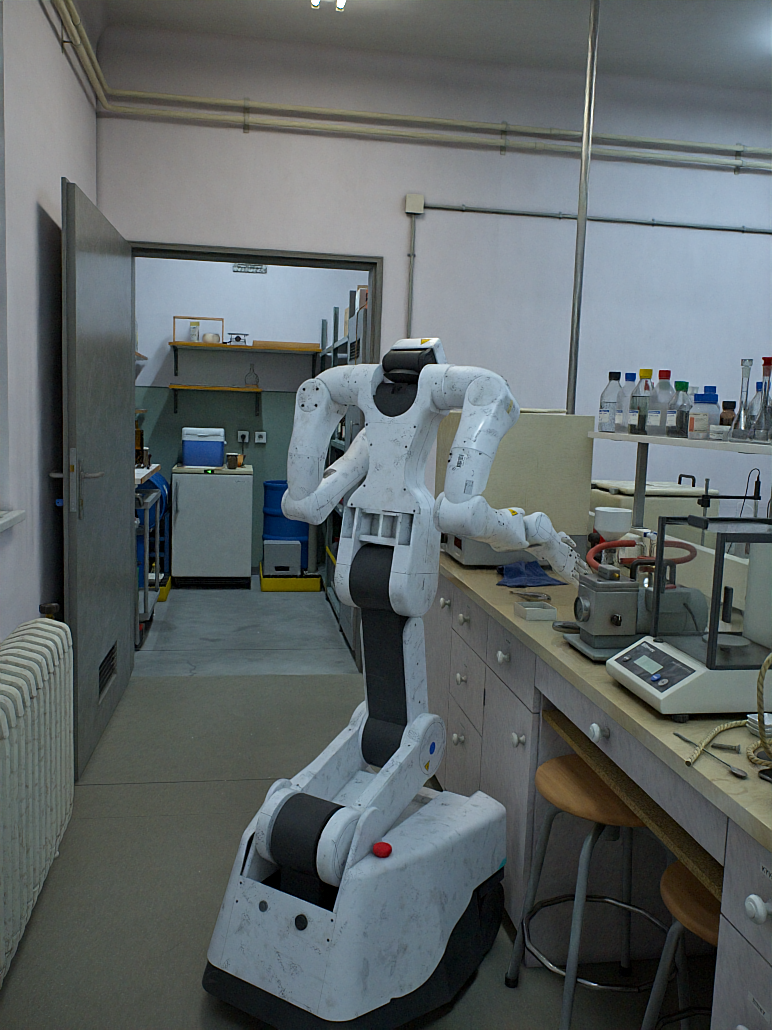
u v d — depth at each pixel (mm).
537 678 1979
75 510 2877
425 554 1981
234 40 3830
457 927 1914
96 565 3226
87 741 3128
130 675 4090
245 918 1844
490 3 3417
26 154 2610
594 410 4349
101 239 3191
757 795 1173
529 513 2777
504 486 2753
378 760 2101
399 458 1974
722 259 4359
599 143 4190
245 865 1883
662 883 1505
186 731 3485
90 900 2288
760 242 4379
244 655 4566
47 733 2070
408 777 2009
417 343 2037
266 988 1783
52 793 2145
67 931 2151
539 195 4175
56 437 3107
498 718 2267
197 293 6428
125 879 2394
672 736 1379
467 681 2576
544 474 2769
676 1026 1892
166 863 2485
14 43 2453
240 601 5807
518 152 4135
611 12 3456
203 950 2096
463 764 2605
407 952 1799
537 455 2757
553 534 2118
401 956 1790
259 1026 1847
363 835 1806
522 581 2539
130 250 3838
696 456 4465
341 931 1734
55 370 3071
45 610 2397
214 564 6100
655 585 1637
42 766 2019
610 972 2068
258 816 1980
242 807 2846
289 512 2145
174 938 2139
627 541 1998
